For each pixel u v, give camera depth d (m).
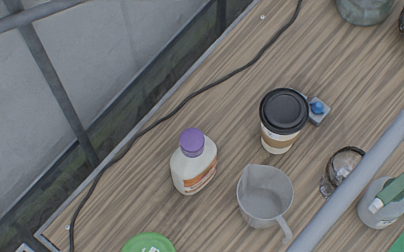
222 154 1.446
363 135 1.455
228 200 1.418
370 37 1.518
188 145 1.225
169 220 1.407
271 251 1.388
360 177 0.677
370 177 0.682
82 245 1.395
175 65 2.317
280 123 1.285
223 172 1.435
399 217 1.405
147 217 1.410
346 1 1.543
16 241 2.155
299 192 1.422
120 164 1.442
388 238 1.393
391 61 1.502
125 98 1.786
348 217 1.406
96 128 1.763
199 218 1.408
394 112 1.469
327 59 1.504
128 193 1.424
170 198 1.420
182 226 1.404
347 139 1.453
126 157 1.446
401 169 1.433
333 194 0.678
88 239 1.398
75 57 1.367
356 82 1.489
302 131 1.458
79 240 1.398
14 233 2.161
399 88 1.484
